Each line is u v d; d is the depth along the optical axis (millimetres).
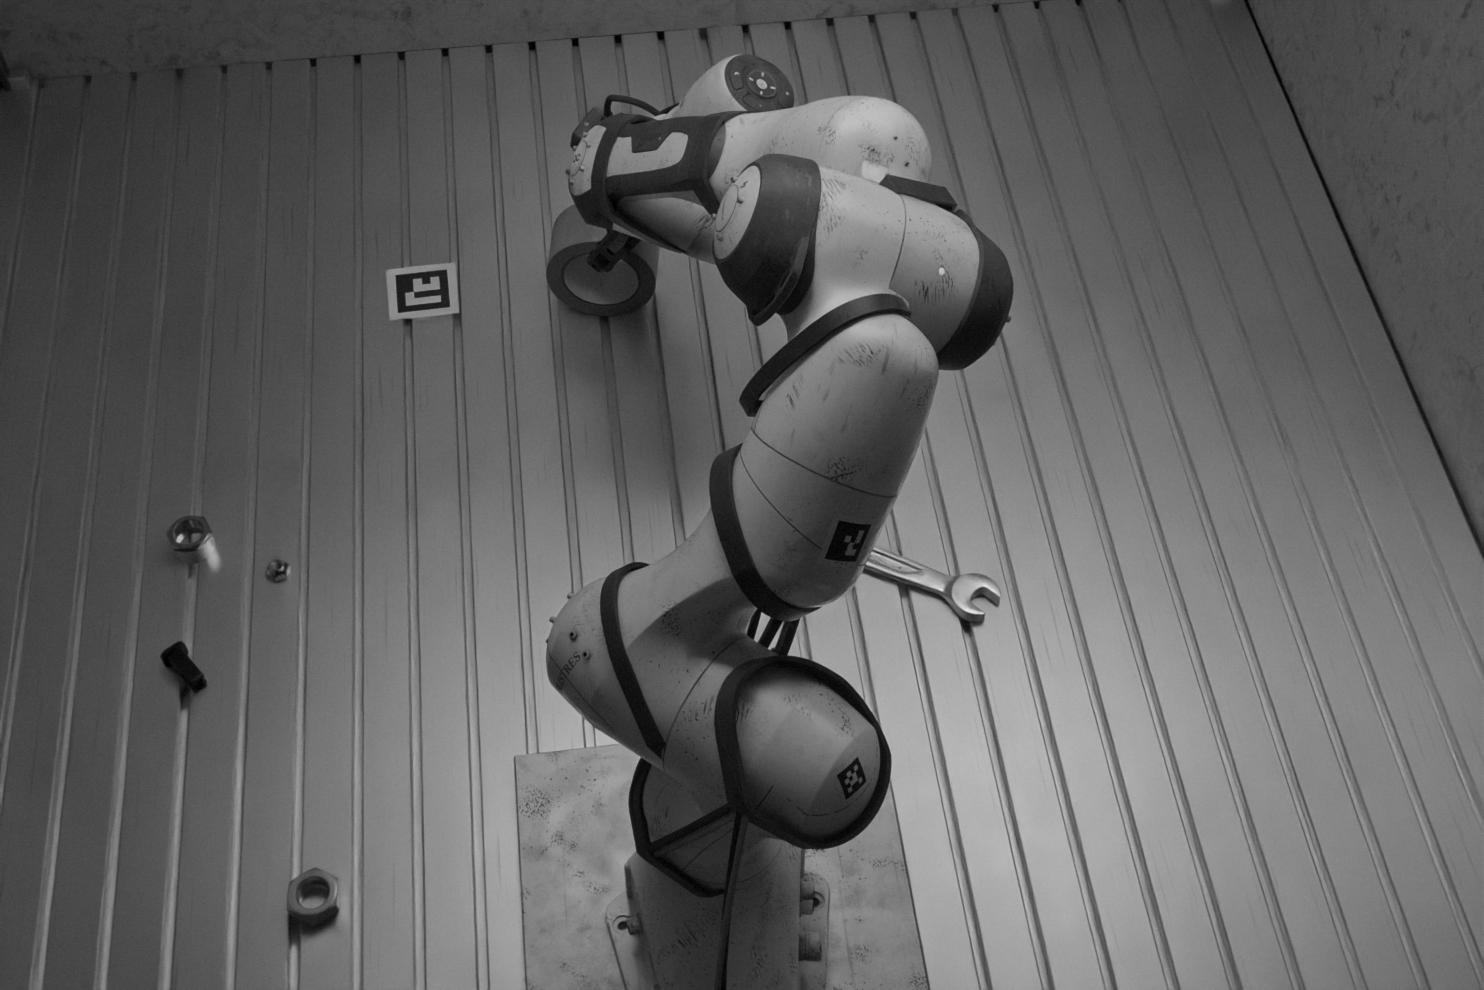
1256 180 2128
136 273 2027
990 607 1785
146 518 1851
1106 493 1866
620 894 1579
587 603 1310
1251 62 2246
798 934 1494
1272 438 1909
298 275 2028
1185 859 1633
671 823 1372
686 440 1900
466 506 1864
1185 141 2165
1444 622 1780
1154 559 1819
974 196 2109
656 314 2002
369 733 1699
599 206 1609
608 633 1287
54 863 1635
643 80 2218
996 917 1600
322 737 1696
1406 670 1748
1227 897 1613
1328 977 1572
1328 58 2085
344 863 1624
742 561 1240
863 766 1256
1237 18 2293
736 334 1985
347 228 2070
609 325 1991
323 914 1580
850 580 1264
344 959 1573
